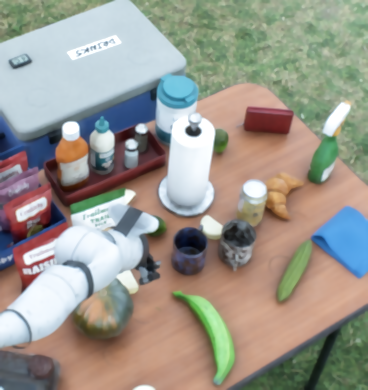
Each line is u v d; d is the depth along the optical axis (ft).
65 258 4.026
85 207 5.994
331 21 12.113
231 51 11.621
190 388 5.655
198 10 12.141
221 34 11.861
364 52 11.670
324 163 6.689
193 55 11.546
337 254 6.389
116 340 5.886
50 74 7.904
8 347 5.830
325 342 7.447
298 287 6.216
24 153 6.357
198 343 5.884
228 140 7.203
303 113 10.834
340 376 8.352
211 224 6.504
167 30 11.893
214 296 6.147
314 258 6.395
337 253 6.395
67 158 6.449
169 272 6.279
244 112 7.437
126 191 6.709
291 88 11.100
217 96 7.566
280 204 6.599
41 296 3.695
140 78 7.895
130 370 5.734
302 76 11.309
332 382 8.306
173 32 11.867
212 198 6.720
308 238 6.521
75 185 6.734
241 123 7.344
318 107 10.915
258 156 7.087
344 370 8.397
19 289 6.149
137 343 5.874
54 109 7.593
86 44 8.205
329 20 12.127
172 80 6.850
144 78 7.896
